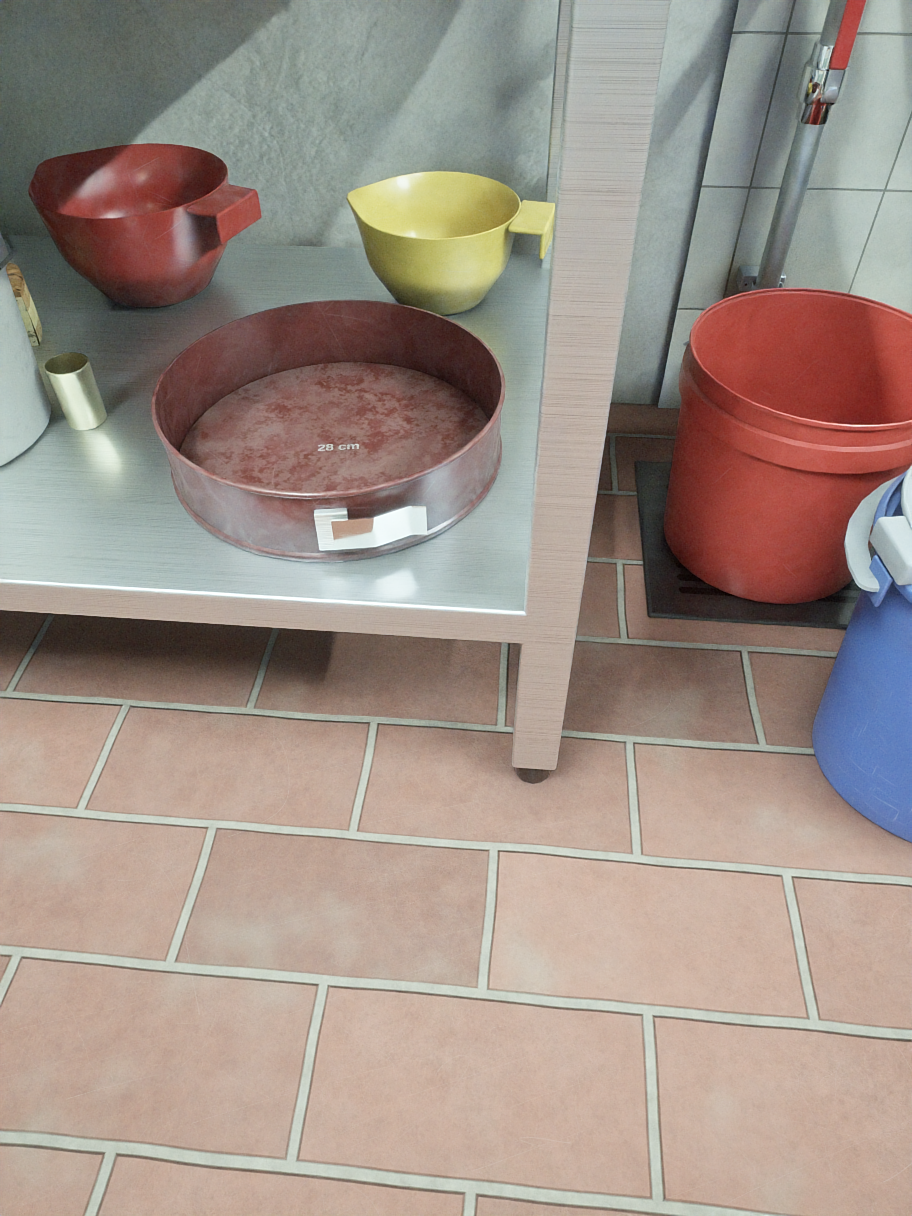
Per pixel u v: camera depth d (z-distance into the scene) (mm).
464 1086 621
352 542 638
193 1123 607
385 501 631
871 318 915
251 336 801
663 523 1036
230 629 927
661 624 928
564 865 738
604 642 911
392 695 864
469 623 635
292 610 643
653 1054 635
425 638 917
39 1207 574
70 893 724
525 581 640
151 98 987
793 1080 623
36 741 829
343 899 718
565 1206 572
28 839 758
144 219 830
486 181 926
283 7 910
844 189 983
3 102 1004
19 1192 580
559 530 561
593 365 472
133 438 773
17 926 705
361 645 910
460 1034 645
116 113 1002
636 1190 578
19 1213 572
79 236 843
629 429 1175
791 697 859
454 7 898
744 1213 569
